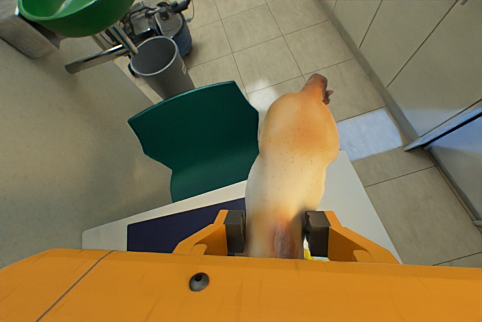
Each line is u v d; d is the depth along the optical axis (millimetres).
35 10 492
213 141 770
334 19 1543
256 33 1685
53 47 531
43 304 54
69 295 56
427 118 962
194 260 65
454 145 953
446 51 794
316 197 116
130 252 72
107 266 65
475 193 926
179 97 556
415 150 1162
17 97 481
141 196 849
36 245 428
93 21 448
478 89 729
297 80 1458
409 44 938
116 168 749
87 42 808
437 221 1027
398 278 53
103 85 825
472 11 680
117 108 872
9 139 439
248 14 1781
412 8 874
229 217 106
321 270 57
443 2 754
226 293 53
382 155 1182
